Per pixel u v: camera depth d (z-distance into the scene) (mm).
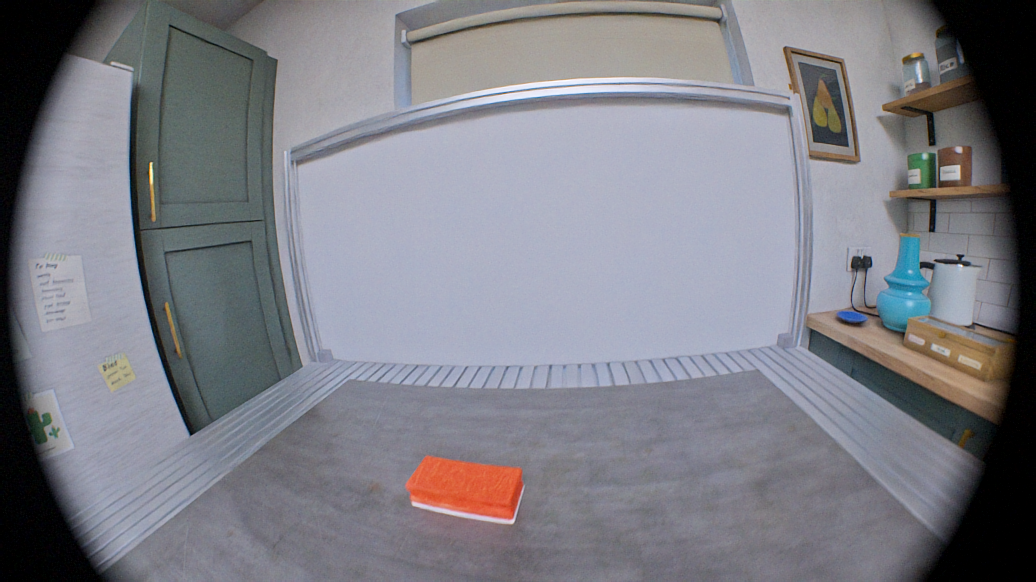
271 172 1006
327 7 842
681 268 723
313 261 890
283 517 307
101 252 354
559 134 709
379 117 727
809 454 316
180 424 521
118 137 359
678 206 695
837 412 374
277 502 332
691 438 448
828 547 173
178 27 448
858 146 633
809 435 353
